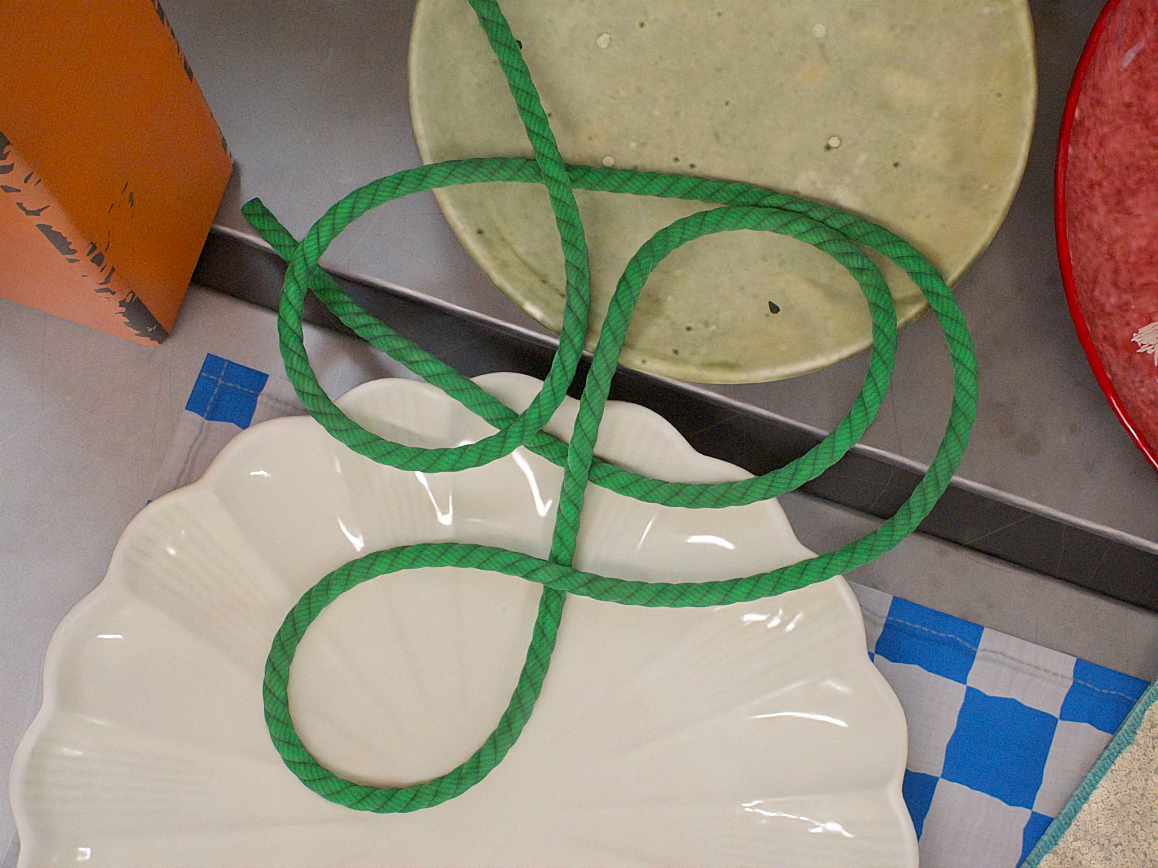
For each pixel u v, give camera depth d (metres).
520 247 0.630
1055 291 0.666
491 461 0.617
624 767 0.628
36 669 0.639
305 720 0.628
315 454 0.629
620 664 0.634
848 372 0.660
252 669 0.630
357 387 0.626
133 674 0.623
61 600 0.643
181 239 0.626
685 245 0.645
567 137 0.651
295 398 0.654
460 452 0.616
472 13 0.643
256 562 0.631
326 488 0.633
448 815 0.624
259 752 0.627
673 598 0.619
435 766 0.626
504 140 0.642
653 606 0.622
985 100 0.641
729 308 0.634
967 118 0.642
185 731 0.625
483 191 0.632
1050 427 0.659
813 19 0.661
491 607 0.635
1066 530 0.659
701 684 0.633
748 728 0.629
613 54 0.659
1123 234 0.662
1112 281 0.658
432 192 0.667
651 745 0.629
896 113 0.652
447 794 0.618
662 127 0.657
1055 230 0.642
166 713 0.624
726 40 0.662
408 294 0.662
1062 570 0.656
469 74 0.641
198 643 0.627
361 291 0.666
